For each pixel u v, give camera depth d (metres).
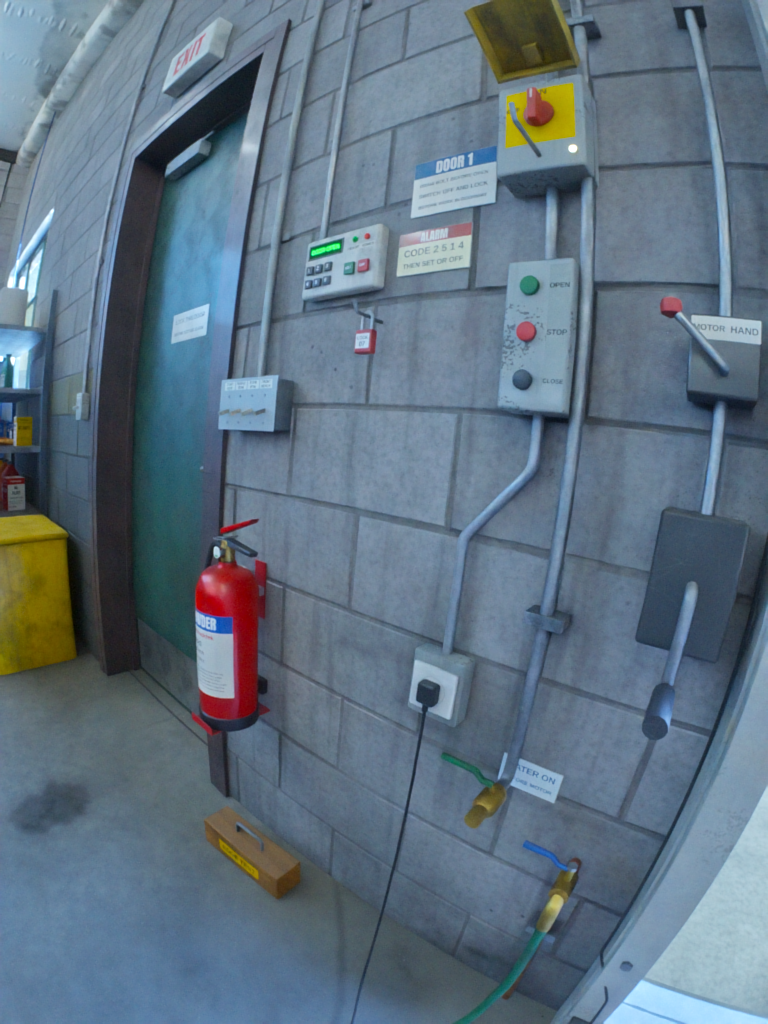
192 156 1.376
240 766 1.294
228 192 1.321
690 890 0.461
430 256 0.728
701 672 0.544
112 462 1.808
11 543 1.714
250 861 1.037
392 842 0.935
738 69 0.354
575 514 0.641
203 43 1.042
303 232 0.917
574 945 0.673
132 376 1.777
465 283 0.700
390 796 0.924
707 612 0.471
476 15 0.431
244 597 0.981
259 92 0.955
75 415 1.960
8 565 1.721
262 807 1.252
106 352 1.671
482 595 0.750
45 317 2.384
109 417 1.753
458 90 0.639
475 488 0.737
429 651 0.781
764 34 0.264
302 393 0.957
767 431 0.465
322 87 0.833
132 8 1.707
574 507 0.641
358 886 1.032
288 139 0.884
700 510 0.501
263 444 1.052
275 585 1.075
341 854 1.055
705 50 0.372
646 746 0.598
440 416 0.761
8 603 1.741
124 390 1.777
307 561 0.997
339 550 0.936
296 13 0.858
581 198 0.529
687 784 0.556
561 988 0.688
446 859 0.847
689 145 0.442
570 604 0.659
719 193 0.408
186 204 1.496
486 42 0.465
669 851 0.511
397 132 0.733
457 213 0.688
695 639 0.481
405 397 0.801
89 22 1.808
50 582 1.896
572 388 0.586
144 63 1.524
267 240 0.989
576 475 0.604
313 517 0.972
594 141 0.501
